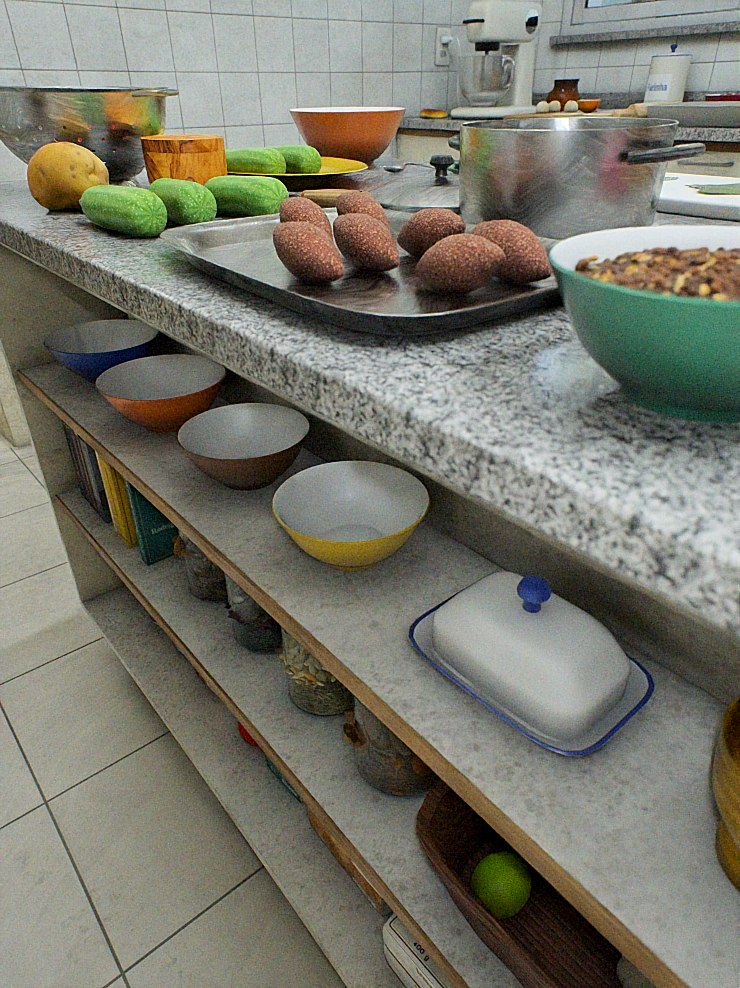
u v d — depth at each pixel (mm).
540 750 478
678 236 361
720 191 772
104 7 1978
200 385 981
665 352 268
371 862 658
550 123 746
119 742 1255
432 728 494
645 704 512
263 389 912
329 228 597
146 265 578
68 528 1297
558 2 2672
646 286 285
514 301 428
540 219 619
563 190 601
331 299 473
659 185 637
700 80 2384
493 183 628
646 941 375
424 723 498
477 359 376
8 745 1255
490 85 2455
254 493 782
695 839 423
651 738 486
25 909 1010
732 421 302
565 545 301
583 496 257
